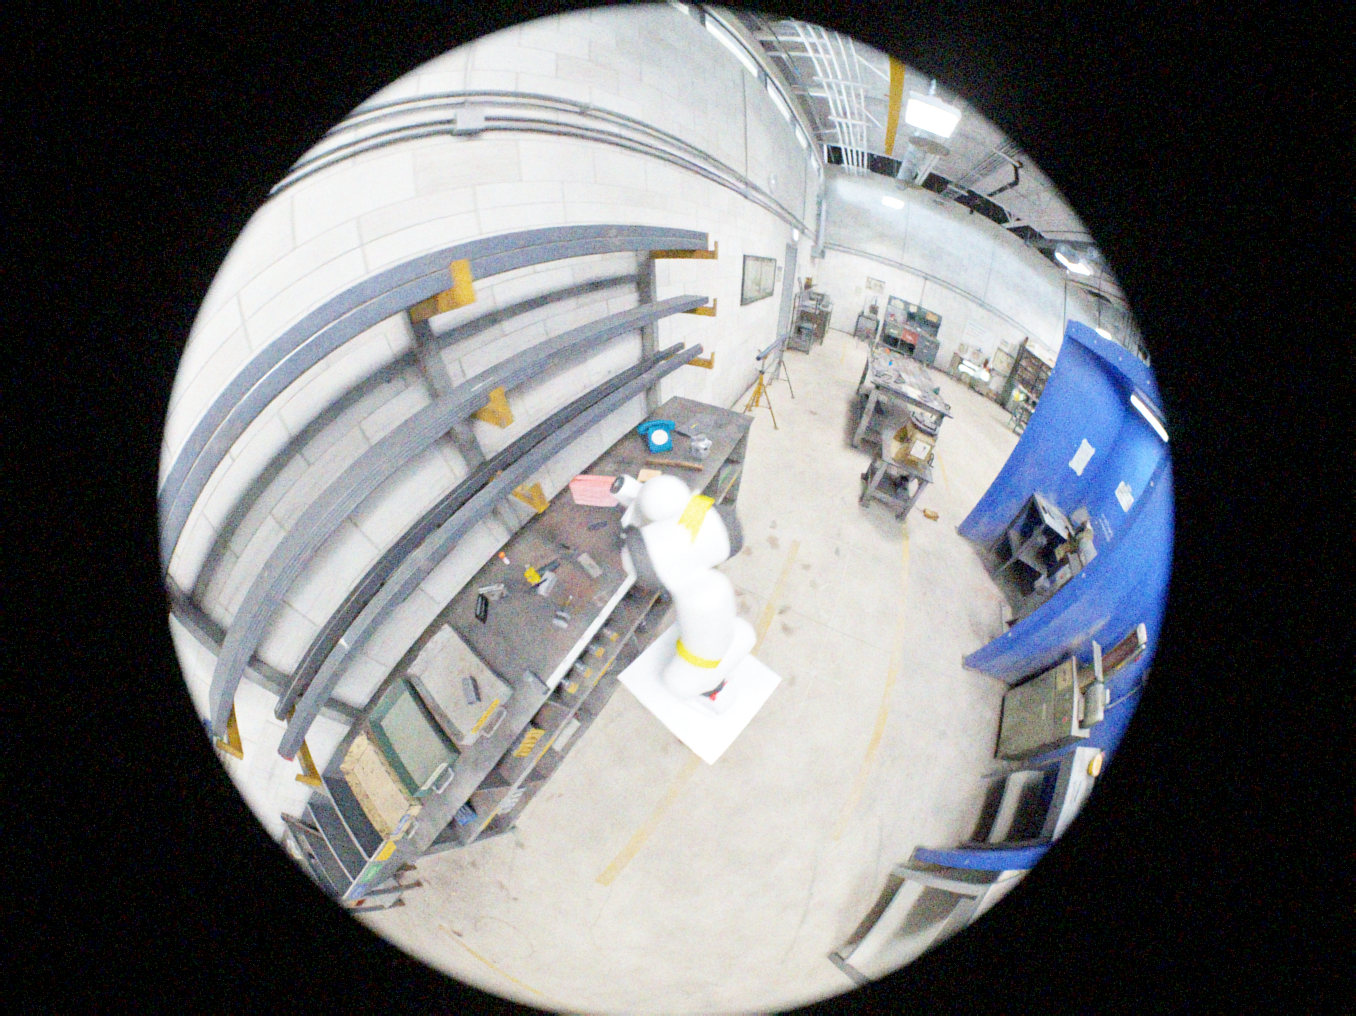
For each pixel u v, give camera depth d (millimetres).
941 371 5866
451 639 892
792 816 988
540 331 1029
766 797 1091
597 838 955
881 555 2076
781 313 4192
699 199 1342
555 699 994
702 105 729
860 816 888
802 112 1524
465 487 829
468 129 238
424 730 646
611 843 939
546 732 980
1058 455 1007
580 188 752
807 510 2431
